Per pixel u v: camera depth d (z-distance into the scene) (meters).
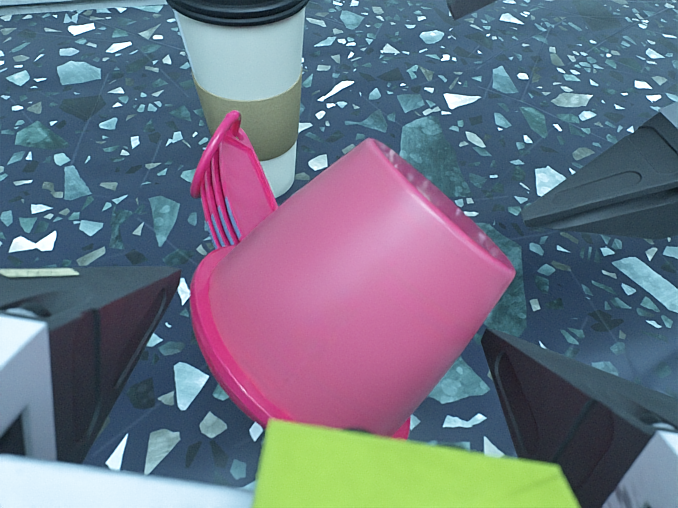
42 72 0.434
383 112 0.436
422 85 0.467
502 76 0.488
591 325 0.313
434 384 0.123
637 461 0.072
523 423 0.106
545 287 0.329
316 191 0.117
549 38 0.544
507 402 0.115
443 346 0.111
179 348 0.282
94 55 0.457
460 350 0.120
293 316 0.106
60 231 0.327
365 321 0.103
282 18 0.236
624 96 0.482
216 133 0.181
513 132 0.432
